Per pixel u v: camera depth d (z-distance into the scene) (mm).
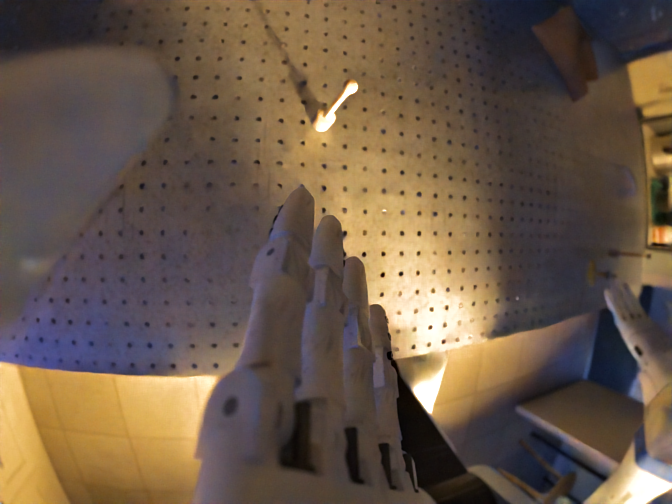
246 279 329
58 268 268
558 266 472
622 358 1990
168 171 299
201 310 317
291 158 334
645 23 387
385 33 354
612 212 531
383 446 77
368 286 368
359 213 359
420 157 377
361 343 107
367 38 348
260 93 319
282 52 321
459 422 1397
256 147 323
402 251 378
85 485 896
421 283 388
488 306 425
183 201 306
